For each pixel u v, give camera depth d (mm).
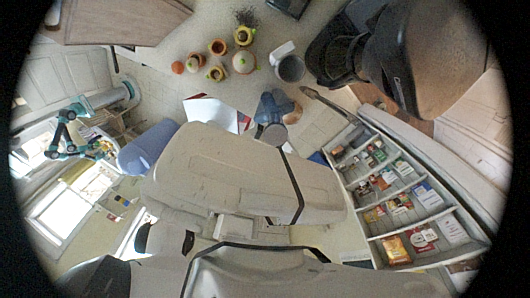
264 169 88
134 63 862
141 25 130
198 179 61
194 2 170
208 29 229
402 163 602
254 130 131
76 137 651
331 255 880
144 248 165
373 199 825
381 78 88
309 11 184
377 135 879
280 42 253
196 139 80
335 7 162
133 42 160
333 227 1081
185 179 58
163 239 214
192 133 82
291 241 1490
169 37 230
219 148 84
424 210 380
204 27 224
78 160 696
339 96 1093
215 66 280
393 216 580
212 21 214
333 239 987
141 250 158
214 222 1657
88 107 512
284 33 234
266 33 239
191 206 59
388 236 471
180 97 1238
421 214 388
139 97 1176
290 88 346
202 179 63
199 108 593
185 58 284
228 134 97
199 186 59
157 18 141
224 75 322
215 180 66
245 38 237
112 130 1238
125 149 800
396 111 1041
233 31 227
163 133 1269
